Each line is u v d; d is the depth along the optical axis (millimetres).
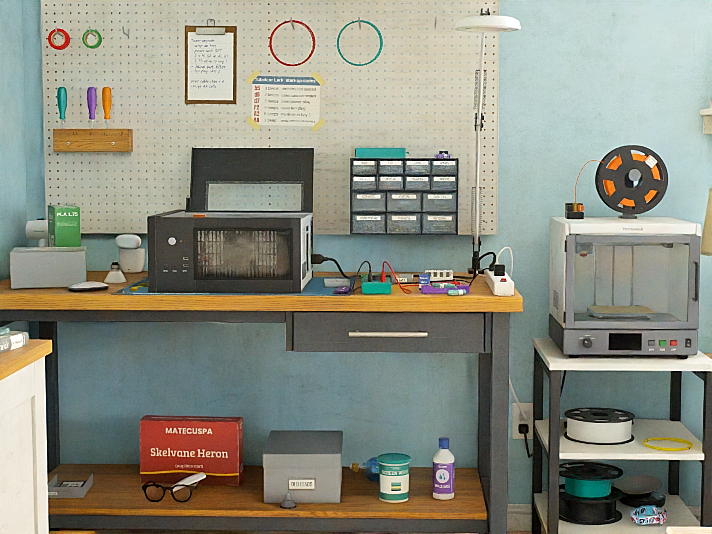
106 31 3774
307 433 3659
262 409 3882
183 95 3782
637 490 3701
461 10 3727
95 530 3874
